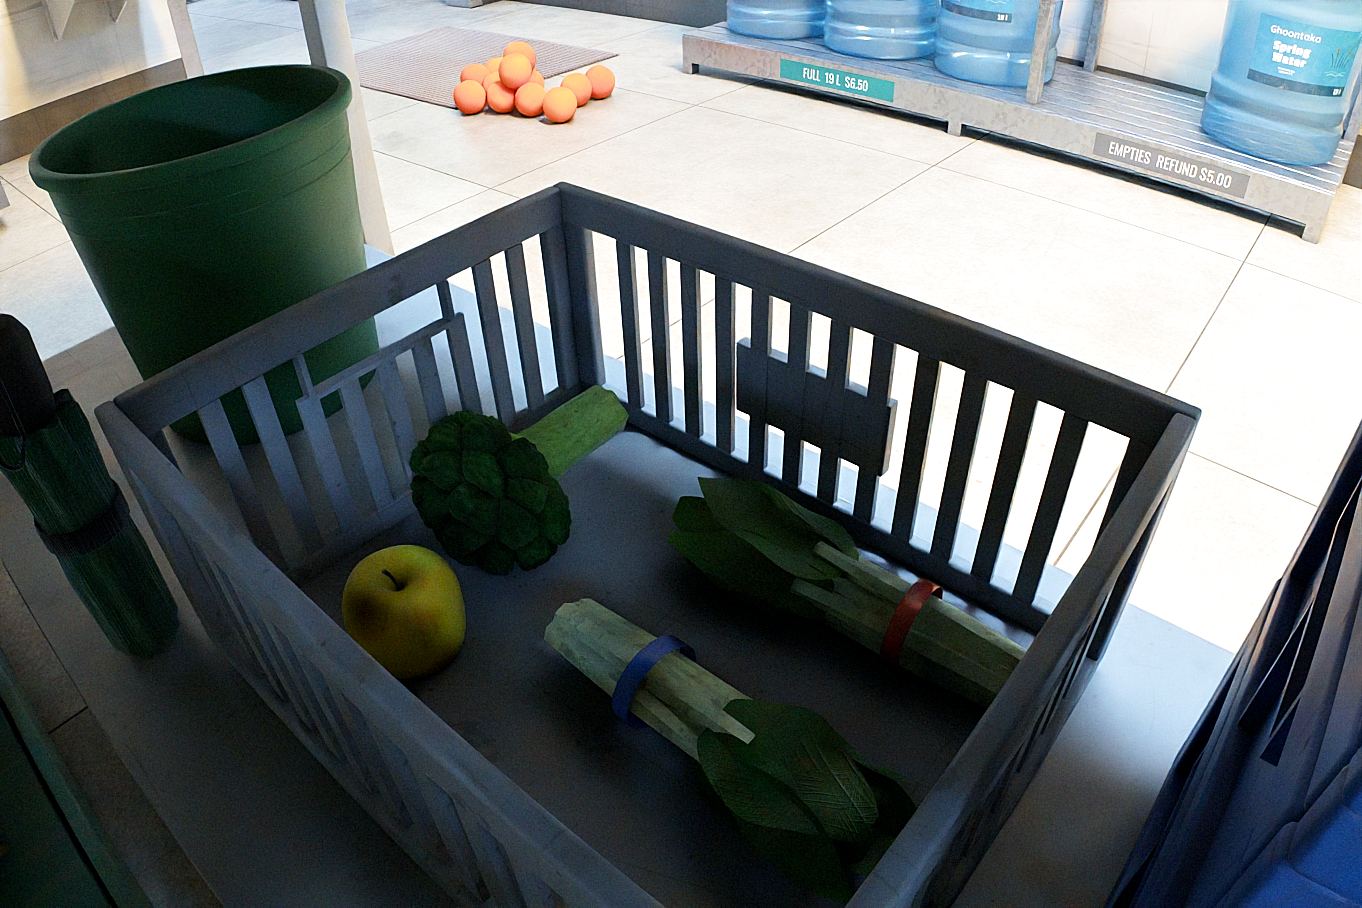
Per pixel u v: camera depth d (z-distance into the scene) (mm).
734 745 449
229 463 522
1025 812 472
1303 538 363
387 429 761
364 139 1054
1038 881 440
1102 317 1246
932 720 508
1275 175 1442
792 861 418
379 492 627
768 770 433
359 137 1048
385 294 565
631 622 573
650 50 2409
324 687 401
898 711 514
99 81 2160
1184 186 1636
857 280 525
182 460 736
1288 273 1358
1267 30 1377
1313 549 342
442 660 529
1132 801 472
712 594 590
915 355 1175
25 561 642
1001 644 499
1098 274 1348
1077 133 1652
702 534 576
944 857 343
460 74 2281
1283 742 212
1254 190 1477
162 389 469
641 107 2004
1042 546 521
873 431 567
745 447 729
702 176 1666
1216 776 286
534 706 524
